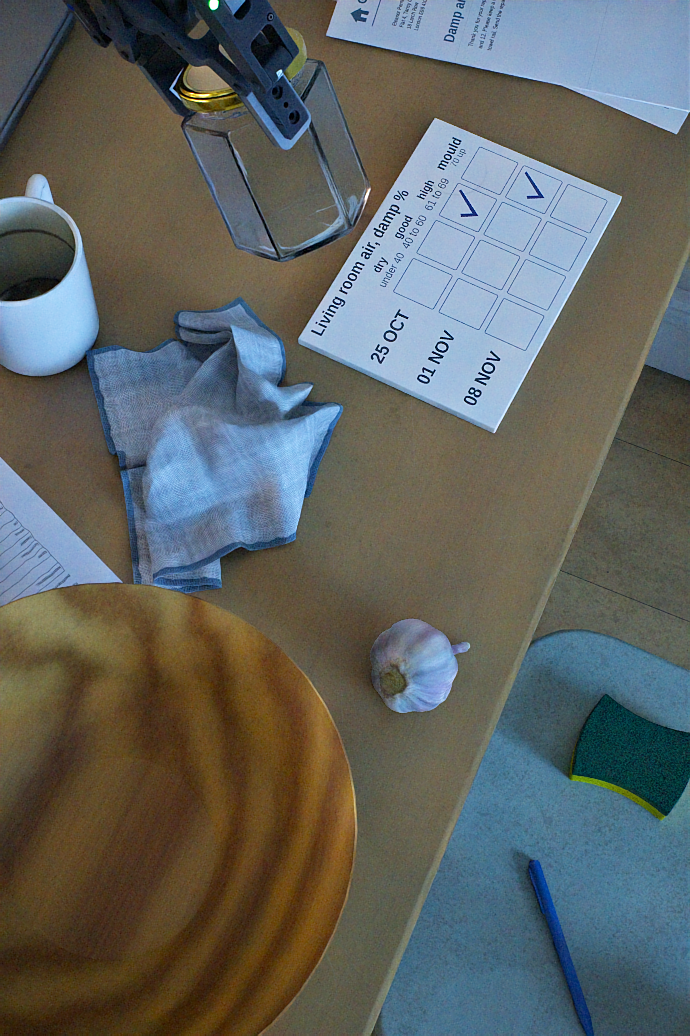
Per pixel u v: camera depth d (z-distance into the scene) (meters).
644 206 1.074
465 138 1.088
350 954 0.863
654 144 1.096
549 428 1.001
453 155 1.082
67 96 1.108
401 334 1.022
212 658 0.872
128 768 0.899
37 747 0.891
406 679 0.886
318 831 0.830
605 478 1.808
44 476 0.984
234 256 1.054
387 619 0.946
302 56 0.715
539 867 1.162
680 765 1.176
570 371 1.019
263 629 0.942
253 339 0.991
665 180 1.083
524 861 1.172
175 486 0.953
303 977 0.777
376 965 0.861
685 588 1.752
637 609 1.741
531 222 1.059
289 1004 0.770
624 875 1.169
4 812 0.881
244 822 0.874
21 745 0.887
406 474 0.987
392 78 1.118
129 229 1.062
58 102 1.106
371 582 0.956
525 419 1.004
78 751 0.898
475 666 0.934
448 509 0.977
